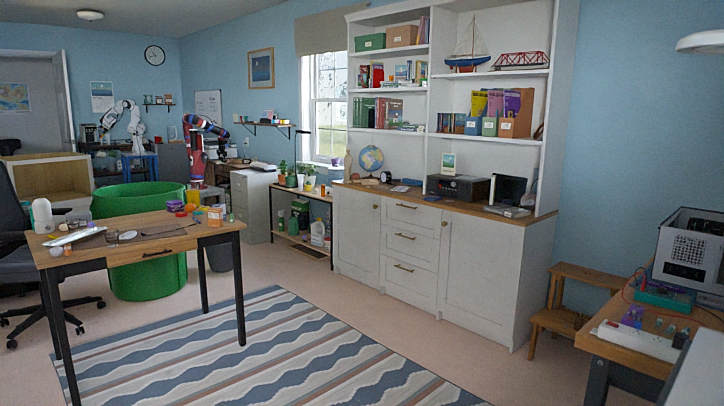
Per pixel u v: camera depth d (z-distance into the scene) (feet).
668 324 3.539
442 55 8.925
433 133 8.934
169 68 20.707
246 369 7.177
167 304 9.515
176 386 6.658
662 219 6.879
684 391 1.801
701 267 4.173
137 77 19.756
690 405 1.708
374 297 10.126
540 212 7.546
